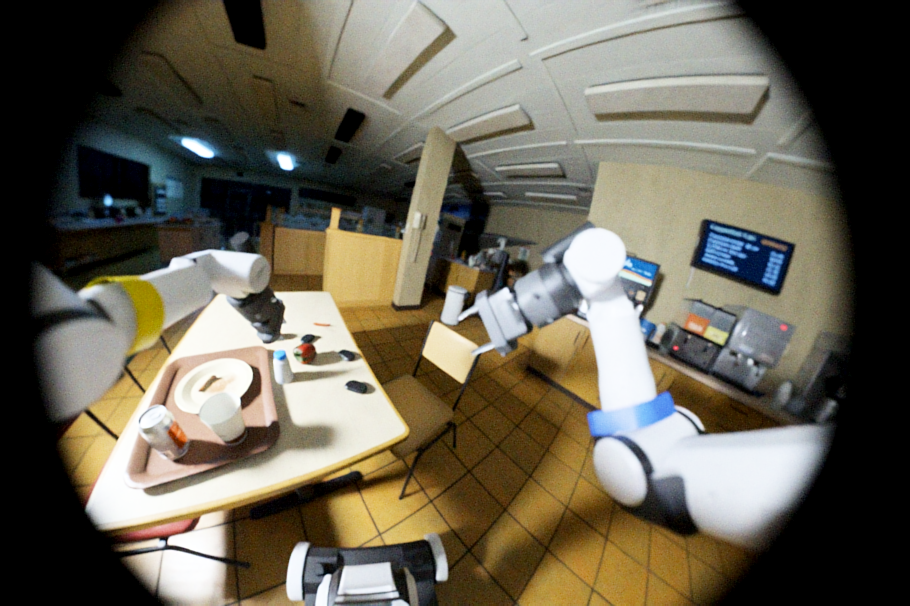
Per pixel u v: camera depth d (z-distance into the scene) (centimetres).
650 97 66.9
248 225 583.7
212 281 20.1
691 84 40.6
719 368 85.0
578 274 20.7
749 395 54.8
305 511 50.6
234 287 21.9
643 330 144.2
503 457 104.9
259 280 24.8
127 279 6.6
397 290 303.0
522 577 38.5
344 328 88.6
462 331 290.2
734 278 81.5
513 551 50.0
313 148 339.8
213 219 264.5
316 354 65.1
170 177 258.4
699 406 78.0
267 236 286.8
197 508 11.4
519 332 28.1
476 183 446.8
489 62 101.9
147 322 7.9
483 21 66.2
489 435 122.1
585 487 81.1
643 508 8.2
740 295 82.8
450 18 67.5
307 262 357.8
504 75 112.3
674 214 129.9
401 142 293.4
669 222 135.4
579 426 136.4
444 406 92.8
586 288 21.2
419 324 279.3
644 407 14.0
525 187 378.3
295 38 74.0
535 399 168.8
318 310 97.6
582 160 198.5
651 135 103.3
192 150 256.5
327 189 743.7
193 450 18.6
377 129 252.1
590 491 77.9
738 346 67.5
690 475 6.4
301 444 33.1
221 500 14.9
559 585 32.9
